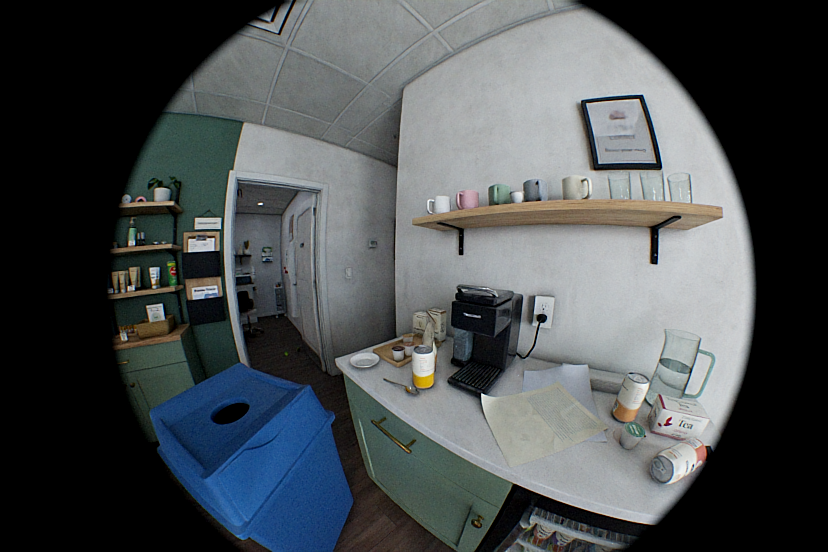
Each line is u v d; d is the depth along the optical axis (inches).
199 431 9.98
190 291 34.09
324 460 20.59
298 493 13.86
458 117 30.47
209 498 5.55
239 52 13.84
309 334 85.60
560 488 7.77
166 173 22.11
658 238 14.64
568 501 7.04
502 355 22.77
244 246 130.56
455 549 16.42
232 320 45.25
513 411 16.41
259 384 21.12
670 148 10.96
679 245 12.96
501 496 11.19
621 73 11.30
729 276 8.29
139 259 20.32
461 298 19.90
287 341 106.38
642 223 14.84
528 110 22.28
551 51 16.26
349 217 76.93
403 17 17.59
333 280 75.08
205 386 15.68
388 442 21.62
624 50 9.07
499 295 18.70
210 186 34.43
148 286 23.28
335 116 47.69
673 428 7.52
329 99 39.30
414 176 39.53
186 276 31.70
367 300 89.34
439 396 19.59
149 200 19.93
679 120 8.64
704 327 11.00
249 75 21.17
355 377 22.57
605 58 11.66
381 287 95.02
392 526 22.37
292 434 16.03
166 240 26.69
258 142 42.31
